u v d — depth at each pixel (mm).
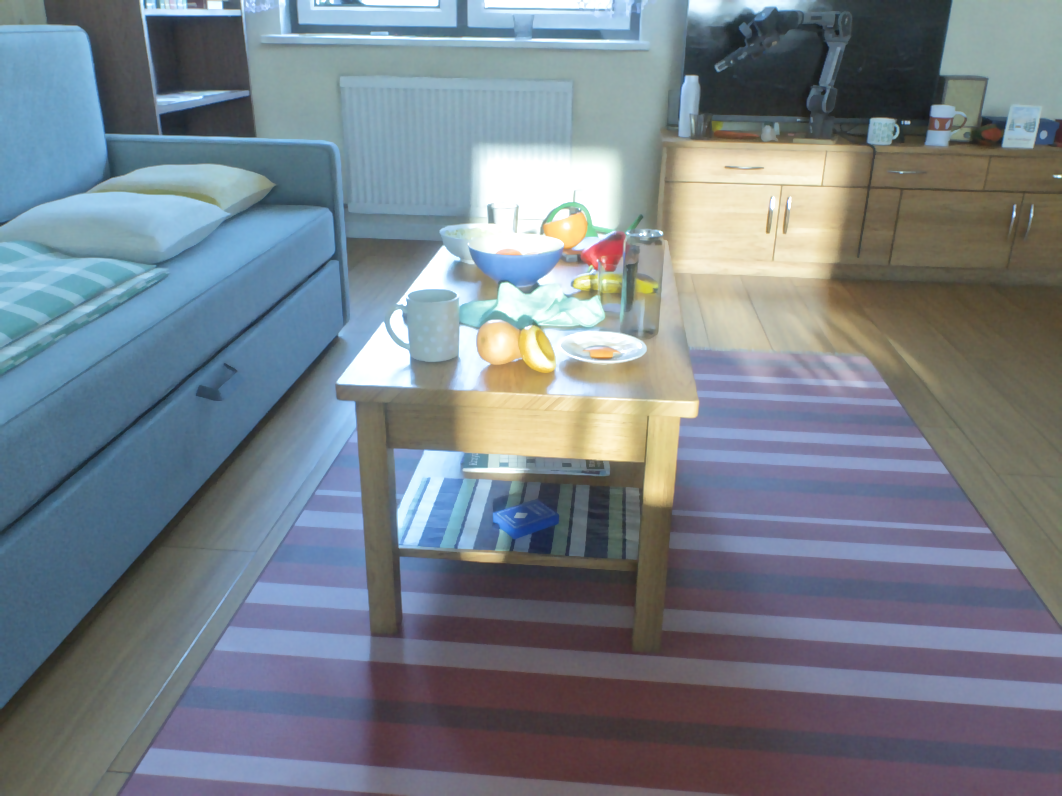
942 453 2172
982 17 3578
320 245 2537
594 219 4024
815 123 3406
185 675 1409
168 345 1686
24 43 2236
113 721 1316
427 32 3895
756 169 3437
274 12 3805
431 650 1463
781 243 3537
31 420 1295
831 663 1449
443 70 3835
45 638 1352
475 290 1756
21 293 1562
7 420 1256
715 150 3423
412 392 1299
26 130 2254
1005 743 1294
